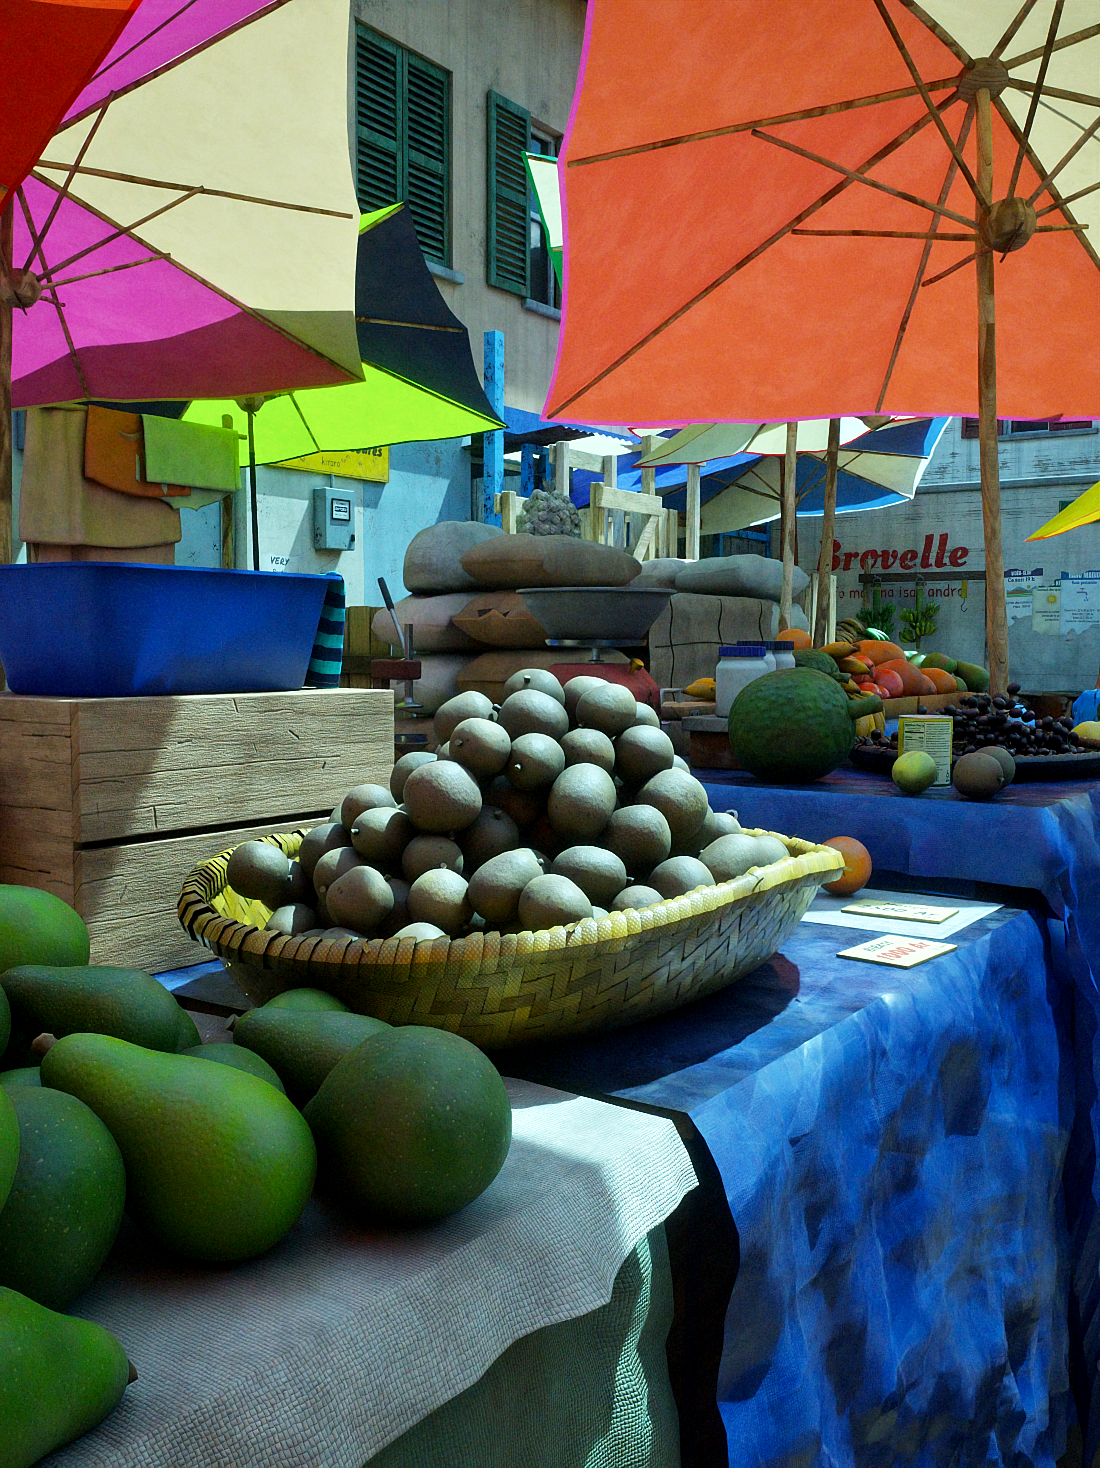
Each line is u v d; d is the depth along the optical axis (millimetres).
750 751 1947
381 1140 698
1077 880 1663
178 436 5825
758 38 2752
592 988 997
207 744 1332
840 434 6296
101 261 4253
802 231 3369
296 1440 584
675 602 4850
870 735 2512
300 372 4804
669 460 5591
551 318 9359
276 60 3327
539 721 1177
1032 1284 1445
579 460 6686
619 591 2078
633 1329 868
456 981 954
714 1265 1088
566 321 3405
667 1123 896
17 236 4130
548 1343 802
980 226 2953
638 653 4962
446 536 4543
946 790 1866
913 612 10305
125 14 2956
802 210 3357
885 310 3620
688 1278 1006
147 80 3467
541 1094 953
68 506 5443
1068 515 6377
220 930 984
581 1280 751
